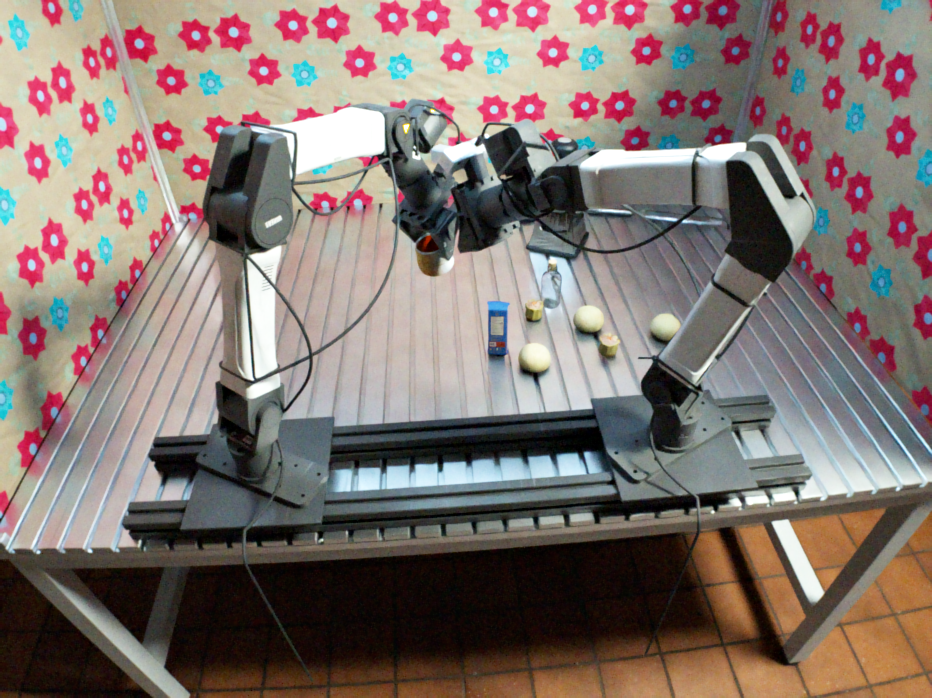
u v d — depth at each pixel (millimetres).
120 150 1293
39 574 875
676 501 845
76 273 1111
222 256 695
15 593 1523
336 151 746
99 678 1356
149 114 1384
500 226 883
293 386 1064
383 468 934
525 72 1394
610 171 683
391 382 1064
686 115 1484
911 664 1317
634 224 1466
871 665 1326
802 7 1191
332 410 1017
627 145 1529
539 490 840
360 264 1362
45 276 1012
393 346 1139
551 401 1017
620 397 954
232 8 1252
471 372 1078
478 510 823
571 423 924
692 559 1579
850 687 1293
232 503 819
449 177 970
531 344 1072
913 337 975
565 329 1162
